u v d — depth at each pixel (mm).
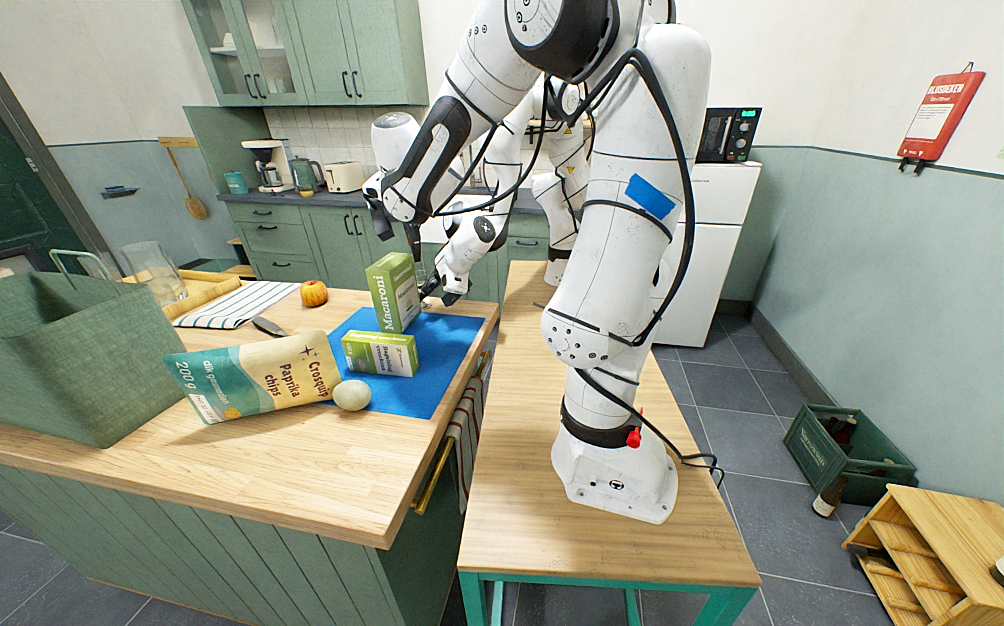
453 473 851
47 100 2461
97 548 928
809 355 1974
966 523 996
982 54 1226
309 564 698
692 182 1820
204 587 916
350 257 2503
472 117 480
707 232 1926
